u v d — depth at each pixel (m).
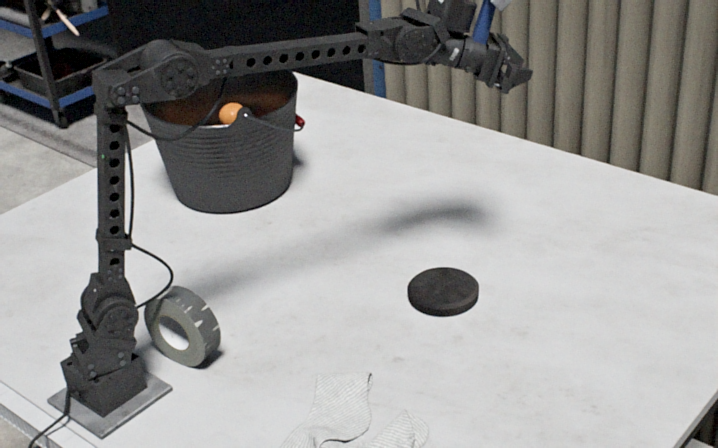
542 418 1.535
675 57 2.145
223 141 1.982
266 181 2.089
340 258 1.943
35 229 2.104
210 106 2.266
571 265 1.877
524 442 1.493
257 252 1.978
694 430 1.573
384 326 1.752
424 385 1.615
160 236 2.051
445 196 2.121
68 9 4.464
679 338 1.678
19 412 1.621
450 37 1.656
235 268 1.935
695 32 2.076
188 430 1.558
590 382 1.598
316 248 1.978
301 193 2.168
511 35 2.389
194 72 1.419
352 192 2.158
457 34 1.667
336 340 1.727
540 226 1.999
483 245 1.953
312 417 1.561
